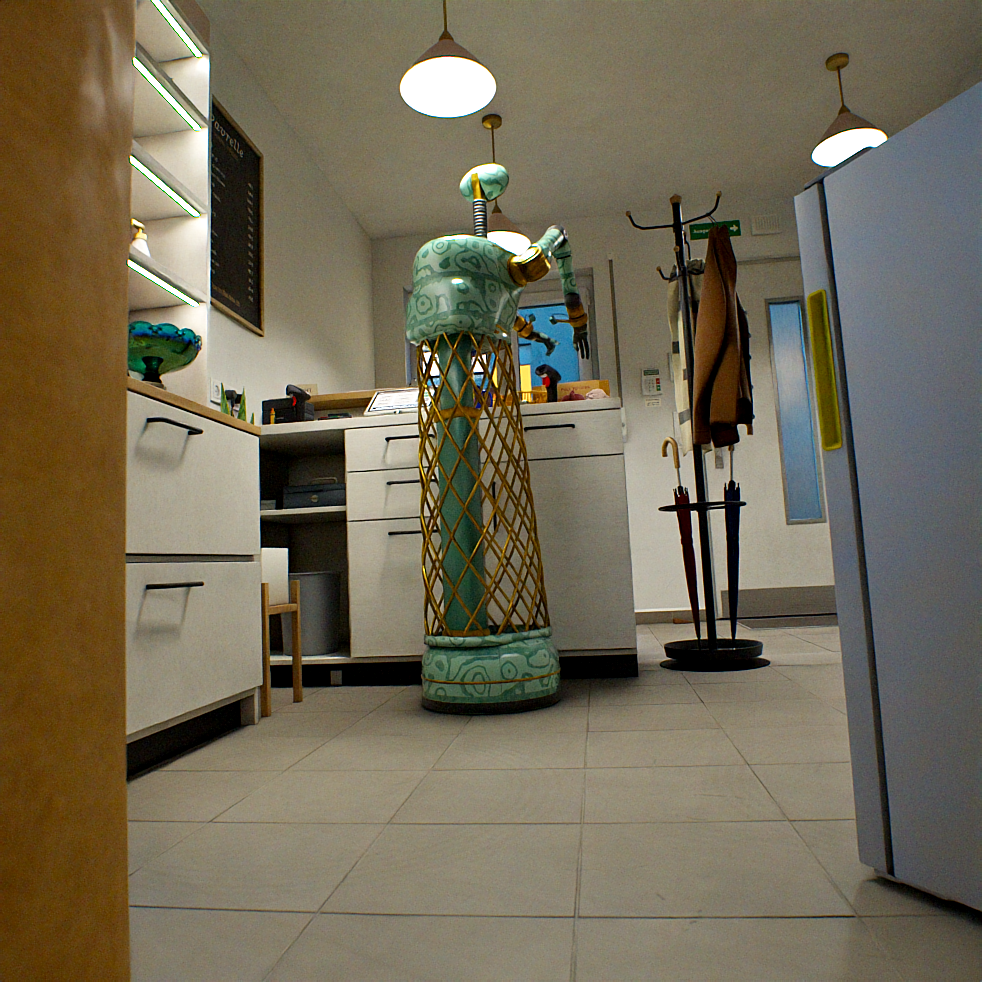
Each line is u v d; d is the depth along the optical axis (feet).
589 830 3.546
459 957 2.435
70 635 1.220
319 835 3.642
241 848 3.504
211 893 3.008
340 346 13.345
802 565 13.971
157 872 3.243
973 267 2.456
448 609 6.848
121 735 1.458
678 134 12.301
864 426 2.871
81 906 1.199
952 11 9.561
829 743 4.860
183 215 7.031
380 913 2.784
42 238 1.194
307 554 10.297
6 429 1.095
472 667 6.447
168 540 5.183
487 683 6.402
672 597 14.137
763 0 9.289
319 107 11.091
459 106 7.957
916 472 2.662
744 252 14.662
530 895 2.877
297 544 10.332
